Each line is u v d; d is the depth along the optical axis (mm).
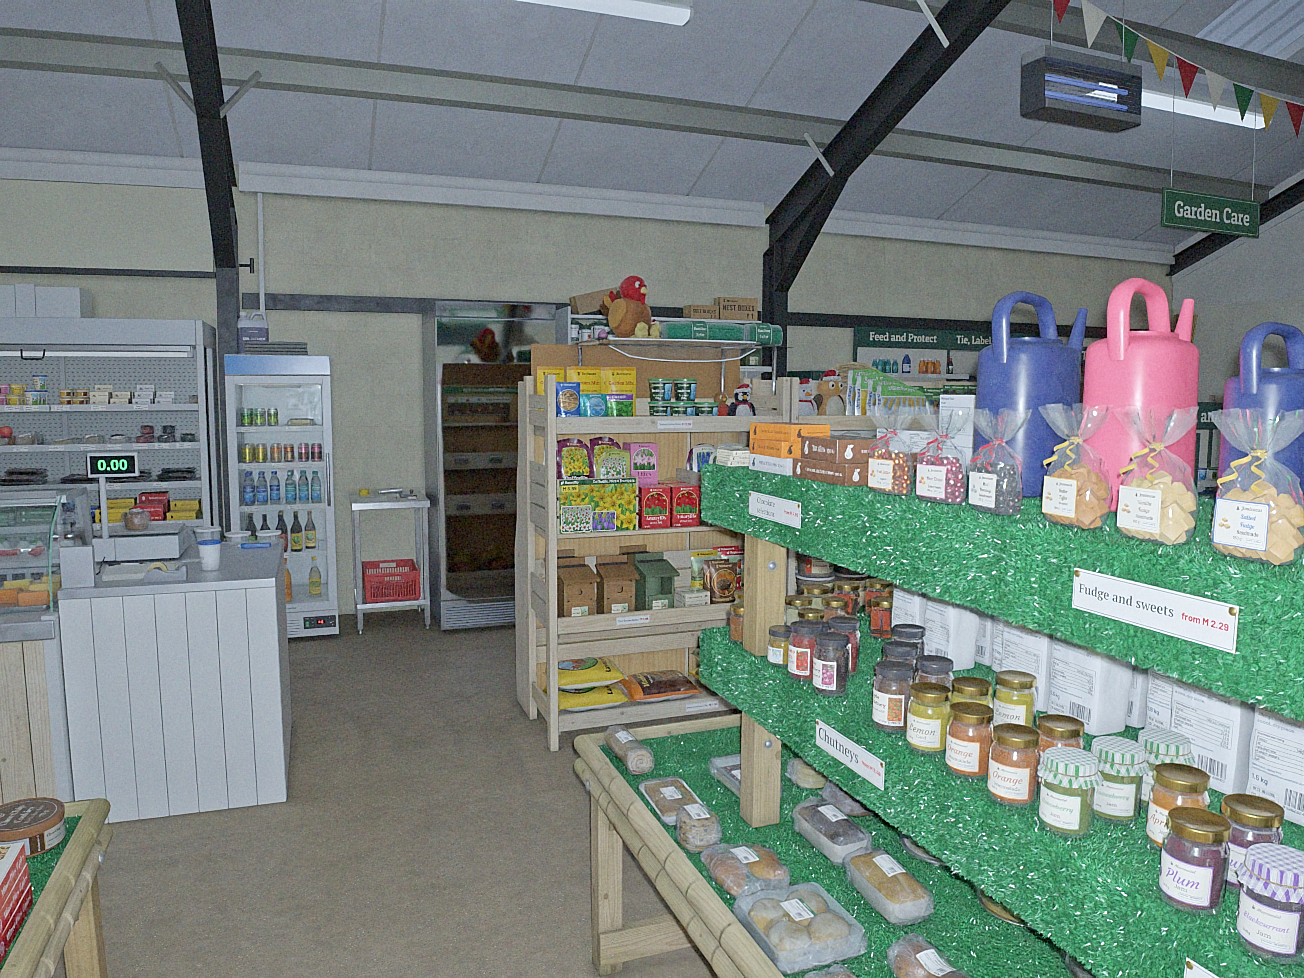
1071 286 8500
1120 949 1048
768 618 1984
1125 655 1041
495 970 2456
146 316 5784
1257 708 1229
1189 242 8785
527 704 4429
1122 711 1523
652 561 4255
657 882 1910
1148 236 8647
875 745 1528
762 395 4460
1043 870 1164
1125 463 1296
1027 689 1518
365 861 3030
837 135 6215
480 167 6302
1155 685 1501
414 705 4570
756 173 6813
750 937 1560
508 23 5010
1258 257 8109
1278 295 7945
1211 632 923
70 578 3154
